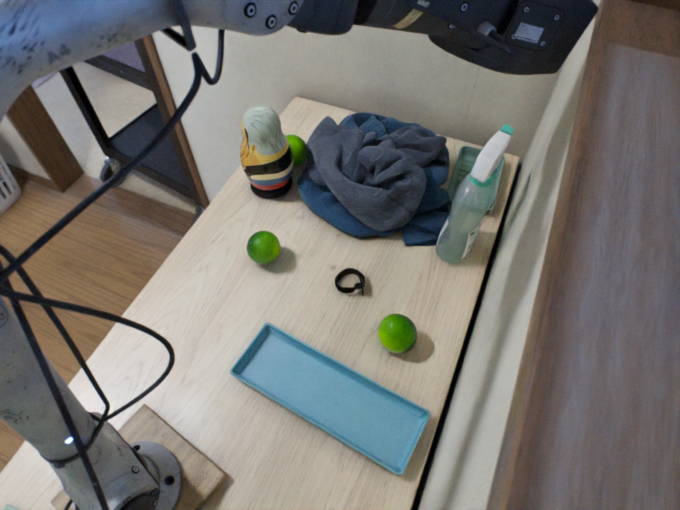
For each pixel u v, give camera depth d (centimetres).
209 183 145.0
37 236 184.3
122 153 182.1
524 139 87.4
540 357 20.4
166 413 61.8
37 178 197.3
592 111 30.1
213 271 74.9
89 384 64.2
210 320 69.8
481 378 43.0
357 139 77.7
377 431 59.6
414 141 76.9
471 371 52.9
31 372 29.4
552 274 23.0
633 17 37.1
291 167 80.3
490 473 25.9
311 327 69.0
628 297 22.0
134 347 67.4
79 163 208.4
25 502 55.6
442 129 93.5
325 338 67.9
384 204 73.7
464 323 69.0
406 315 69.9
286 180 81.3
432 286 72.8
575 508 16.9
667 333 20.9
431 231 77.3
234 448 59.2
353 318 69.7
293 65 96.6
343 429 59.8
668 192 25.9
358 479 56.9
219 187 144.4
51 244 181.9
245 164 77.5
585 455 18.0
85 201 23.9
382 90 92.3
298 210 82.2
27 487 56.6
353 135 78.3
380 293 72.2
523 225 52.8
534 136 84.1
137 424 59.3
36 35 19.2
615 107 30.3
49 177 190.7
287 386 63.2
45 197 196.6
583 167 27.1
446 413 64.7
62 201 195.1
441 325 68.9
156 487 46.1
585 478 17.5
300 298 71.8
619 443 18.2
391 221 75.3
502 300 48.0
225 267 75.4
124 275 173.0
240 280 73.9
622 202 25.5
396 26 34.6
